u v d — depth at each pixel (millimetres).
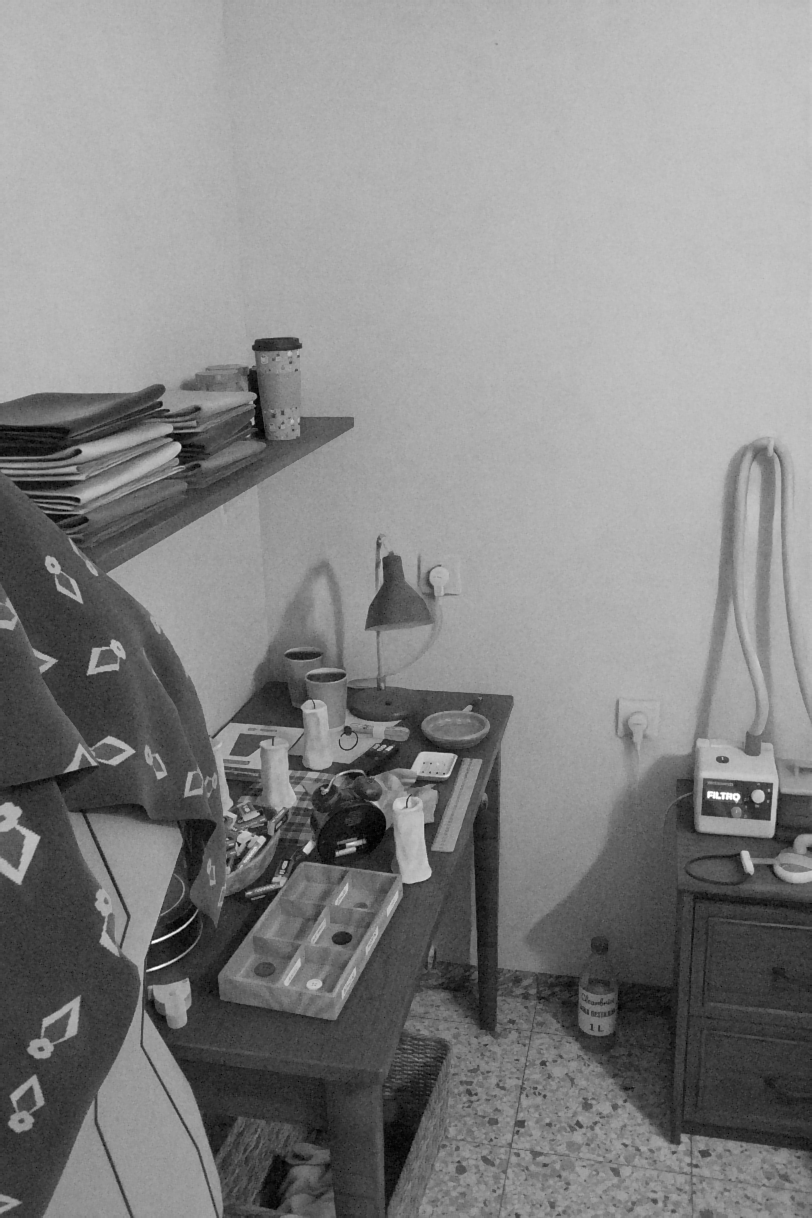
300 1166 1913
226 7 1996
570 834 2345
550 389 2073
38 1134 577
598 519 2127
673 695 2201
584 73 1898
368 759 1898
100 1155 697
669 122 1892
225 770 1913
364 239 2066
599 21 1869
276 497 2262
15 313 1404
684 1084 2043
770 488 2038
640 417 2052
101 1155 698
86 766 559
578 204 1964
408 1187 1823
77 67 1525
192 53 1882
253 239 2112
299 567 2298
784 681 2142
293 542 2284
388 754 1932
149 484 1405
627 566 2142
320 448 2209
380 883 1536
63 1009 556
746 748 2034
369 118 1999
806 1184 1980
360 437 2184
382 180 2026
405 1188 1795
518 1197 1972
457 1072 2274
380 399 2151
